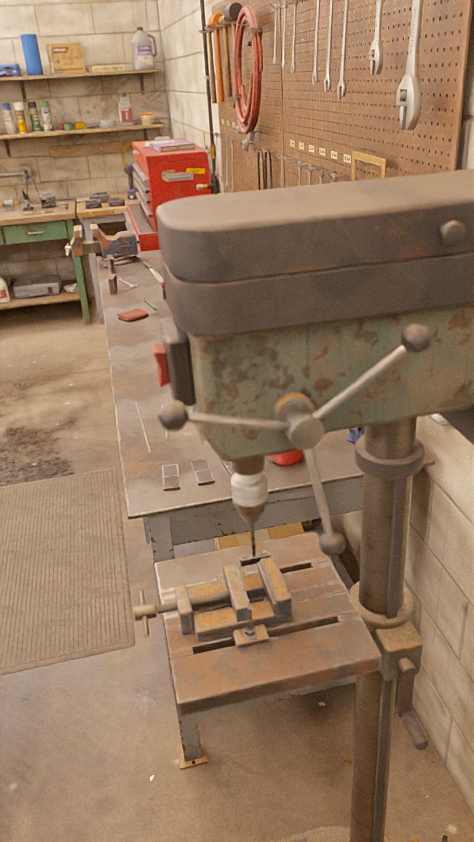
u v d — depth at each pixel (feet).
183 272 2.278
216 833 5.482
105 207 16.083
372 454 3.079
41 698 6.779
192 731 5.871
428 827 5.431
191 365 2.584
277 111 7.509
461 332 2.663
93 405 12.833
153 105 17.139
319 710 6.464
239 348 2.470
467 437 3.048
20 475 10.677
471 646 5.012
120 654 7.234
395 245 2.326
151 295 9.150
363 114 5.244
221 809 5.656
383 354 2.626
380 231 2.290
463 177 2.738
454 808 5.556
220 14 9.067
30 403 13.075
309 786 5.791
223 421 2.343
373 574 3.396
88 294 18.763
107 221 16.073
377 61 4.479
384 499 3.151
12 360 15.183
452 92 3.958
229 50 9.316
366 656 3.075
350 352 2.588
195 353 2.462
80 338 16.236
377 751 4.024
